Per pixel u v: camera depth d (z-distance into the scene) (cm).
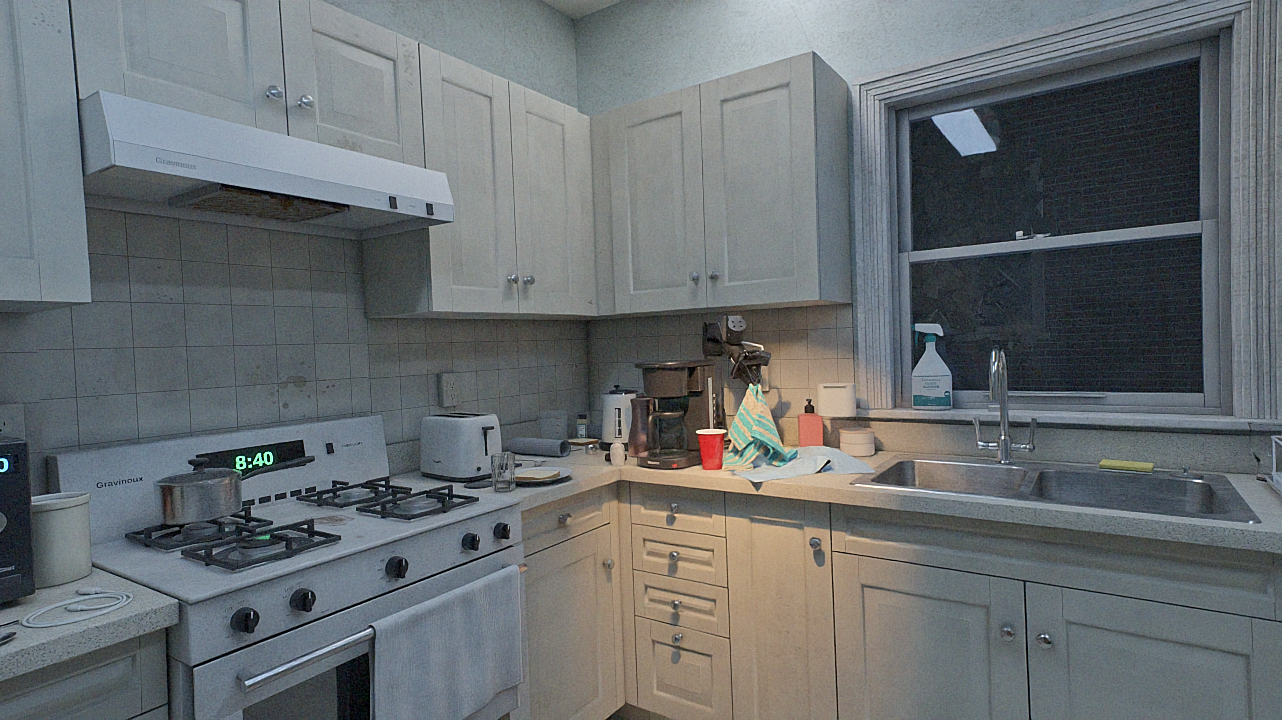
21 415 143.1
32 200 122.5
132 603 112.3
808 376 243.2
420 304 195.2
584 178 253.1
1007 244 212.1
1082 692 151.8
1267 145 172.8
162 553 138.5
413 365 224.7
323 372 199.1
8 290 119.6
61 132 125.9
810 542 181.9
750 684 197.6
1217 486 163.7
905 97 221.6
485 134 210.5
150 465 157.3
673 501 210.6
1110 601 147.7
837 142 222.9
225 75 148.9
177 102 141.1
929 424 219.5
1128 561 145.7
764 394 253.2
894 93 222.2
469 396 244.2
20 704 101.9
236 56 151.2
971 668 163.9
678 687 212.1
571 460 231.5
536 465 221.7
